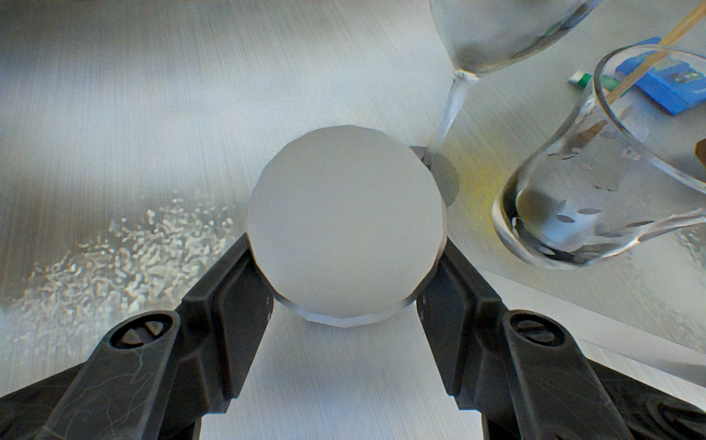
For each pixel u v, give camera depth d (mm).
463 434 138
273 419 136
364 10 299
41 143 198
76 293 156
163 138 207
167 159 199
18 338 145
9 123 204
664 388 153
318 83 244
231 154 205
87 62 238
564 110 249
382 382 146
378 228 73
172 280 162
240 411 137
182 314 65
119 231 173
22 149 195
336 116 228
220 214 183
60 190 183
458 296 65
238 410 137
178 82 234
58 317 150
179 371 53
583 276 179
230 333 65
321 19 287
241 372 72
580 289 175
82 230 172
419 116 234
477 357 60
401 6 307
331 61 258
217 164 200
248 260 76
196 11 280
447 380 72
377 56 266
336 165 76
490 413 59
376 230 73
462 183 206
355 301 70
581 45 296
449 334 71
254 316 81
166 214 180
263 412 137
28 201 178
